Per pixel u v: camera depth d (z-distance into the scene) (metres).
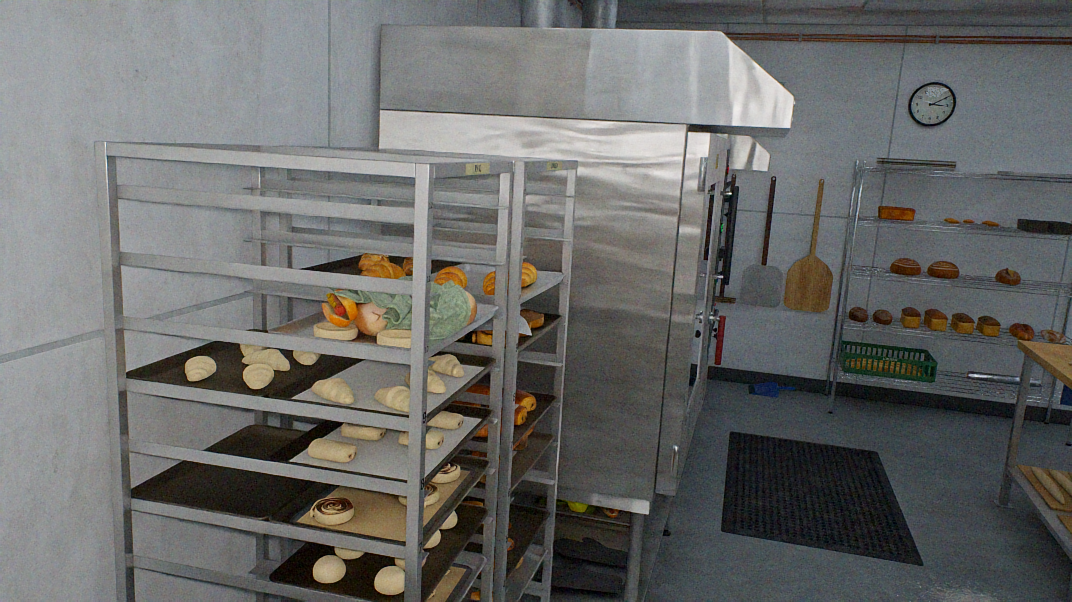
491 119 2.531
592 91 2.432
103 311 1.586
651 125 2.403
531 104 2.489
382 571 1.657
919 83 5.782
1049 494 4.033
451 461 1.995
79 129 1.546
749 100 2.317
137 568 1.825
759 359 6.423
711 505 4.220
